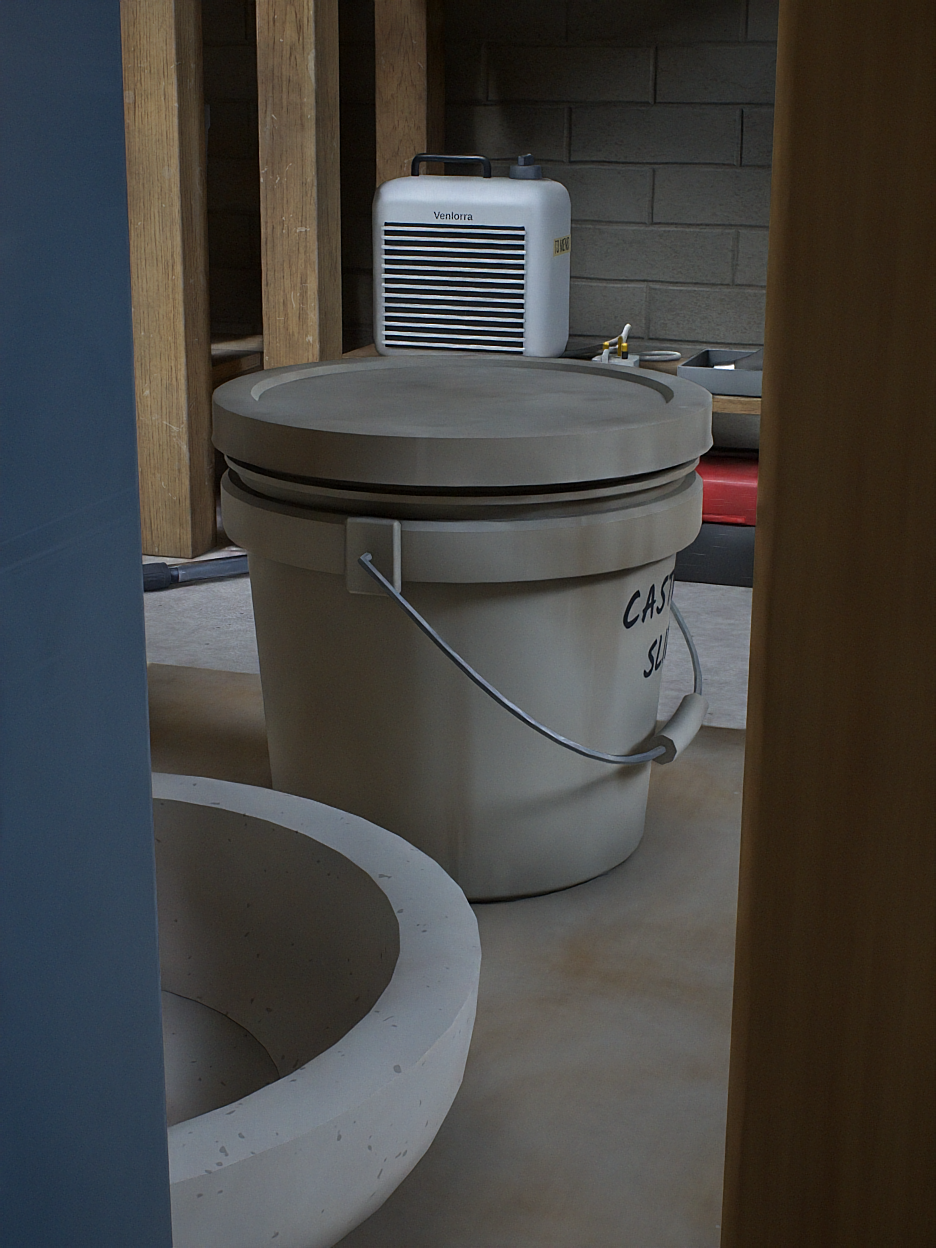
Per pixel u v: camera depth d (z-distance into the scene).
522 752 0.780
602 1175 0.608
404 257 2.255
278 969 0.656
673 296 2.527
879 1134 0.248
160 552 2.340
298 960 0.655
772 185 0.223
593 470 0.739
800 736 0.237
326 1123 0.483
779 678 0.236
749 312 2.500
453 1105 0.648
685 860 0.849
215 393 0.812
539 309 2.231
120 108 0.168
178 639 2.010
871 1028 0.244
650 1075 0.668
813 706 0.236
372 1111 0.497
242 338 2.579
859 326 0.222
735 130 2.445
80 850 0.174
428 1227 0.580
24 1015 0.167
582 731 0.789
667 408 0.781
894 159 0.216
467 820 0.787
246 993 0.655
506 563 0.740
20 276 0.156
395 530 0.735
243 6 2.614
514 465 0.728
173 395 2.279
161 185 2.214
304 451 0.743
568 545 0.746
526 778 0.784
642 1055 0.682
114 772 0.179
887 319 0.221
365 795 0.793
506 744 0.777
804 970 0.245
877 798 0.236
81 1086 0.178
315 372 0.877
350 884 0.642
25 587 0.161
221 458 2.803
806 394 0.226
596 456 0.738
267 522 0.769
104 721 0.176
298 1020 0.632
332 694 0.785
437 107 2.495
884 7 0.212
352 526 0.740
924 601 0.228
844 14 0.214
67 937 0.173
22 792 0.164
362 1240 0.573
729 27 2.415
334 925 0.652
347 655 0.774
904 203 0.217
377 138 2.490
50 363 0.161
